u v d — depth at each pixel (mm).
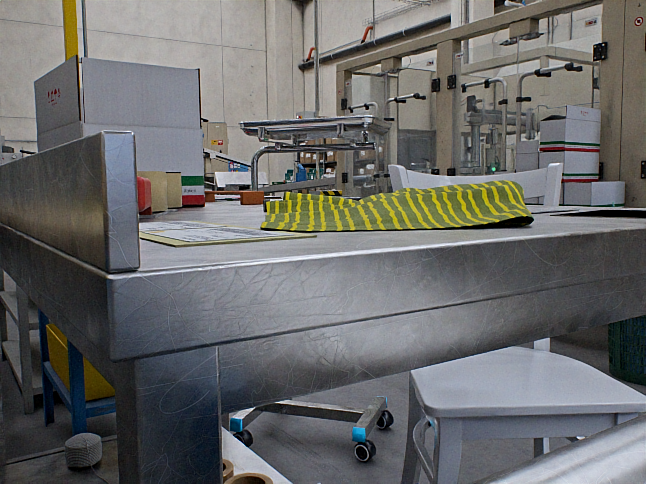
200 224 533
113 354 259
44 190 378
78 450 1497
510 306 455
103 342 268
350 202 653
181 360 305
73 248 312
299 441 2083
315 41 9634
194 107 988
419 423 1502
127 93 921
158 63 13122
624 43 3466
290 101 14455
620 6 3472
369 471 1859
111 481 1450
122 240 257
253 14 14261
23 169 454
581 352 3110
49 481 1454
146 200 595
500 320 450
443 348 420
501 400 1174
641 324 2582
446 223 486
